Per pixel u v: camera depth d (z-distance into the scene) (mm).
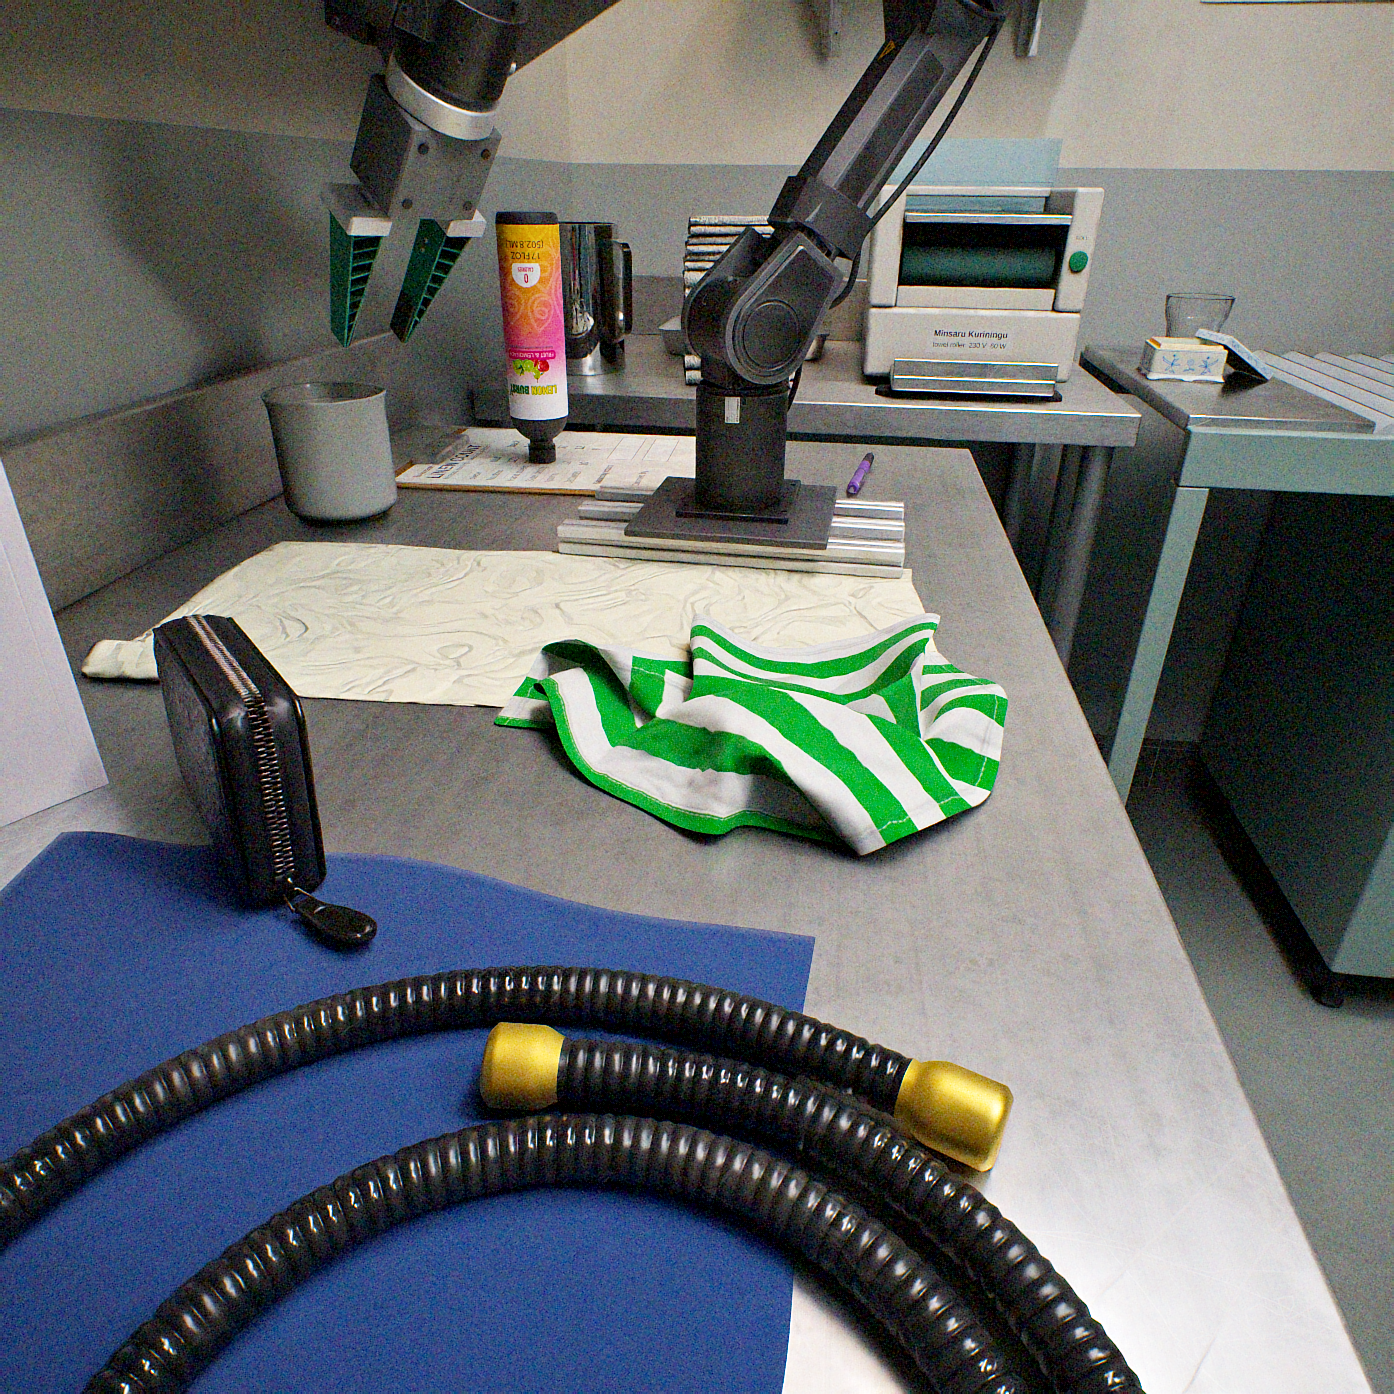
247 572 641
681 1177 240
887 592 622
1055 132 1513
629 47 1542
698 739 414
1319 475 1041
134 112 647
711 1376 211
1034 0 1417
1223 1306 227
